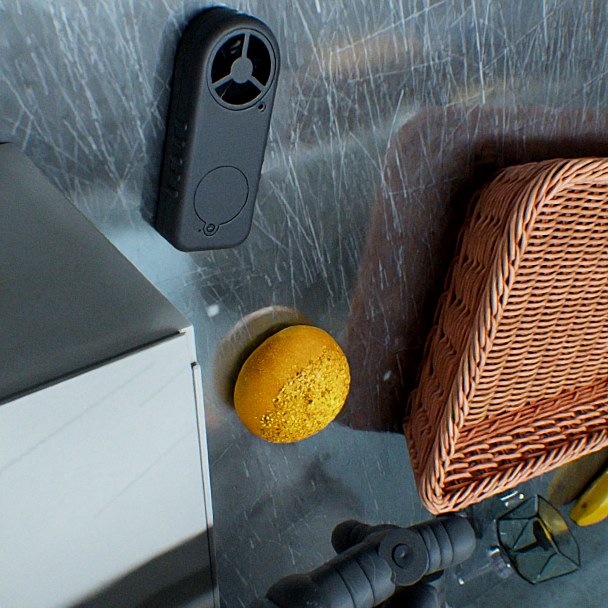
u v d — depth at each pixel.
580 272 0.591
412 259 0.478
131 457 0.204
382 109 0.402
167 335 0.195
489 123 0.458
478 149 0.464
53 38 0.288
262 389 0.418
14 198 0.256
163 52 0.316
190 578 0.245
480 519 0.729
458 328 0.482
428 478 0.513
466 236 0.482
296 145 0.380
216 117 0.323
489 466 0.587
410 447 0.543
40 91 0.295
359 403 0.520
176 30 0.315
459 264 0.487
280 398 0.419
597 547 0.997
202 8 0.317
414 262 0.480
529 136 0.487
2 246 0.230
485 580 0.813
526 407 0.643
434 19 0.393
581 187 0.526
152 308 0.204
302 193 0.398
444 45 0.406
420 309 0.508
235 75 0.319
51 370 0.183
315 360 0.424
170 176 0.335
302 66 0.360
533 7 0.432
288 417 0.425
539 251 0.560
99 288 0.212
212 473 0.465
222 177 0.340
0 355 0.187
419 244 0.475
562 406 0.663
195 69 0.309
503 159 0.483
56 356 0.187
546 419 0.645
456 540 0.239
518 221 0.427
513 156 0.487
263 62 0.332
